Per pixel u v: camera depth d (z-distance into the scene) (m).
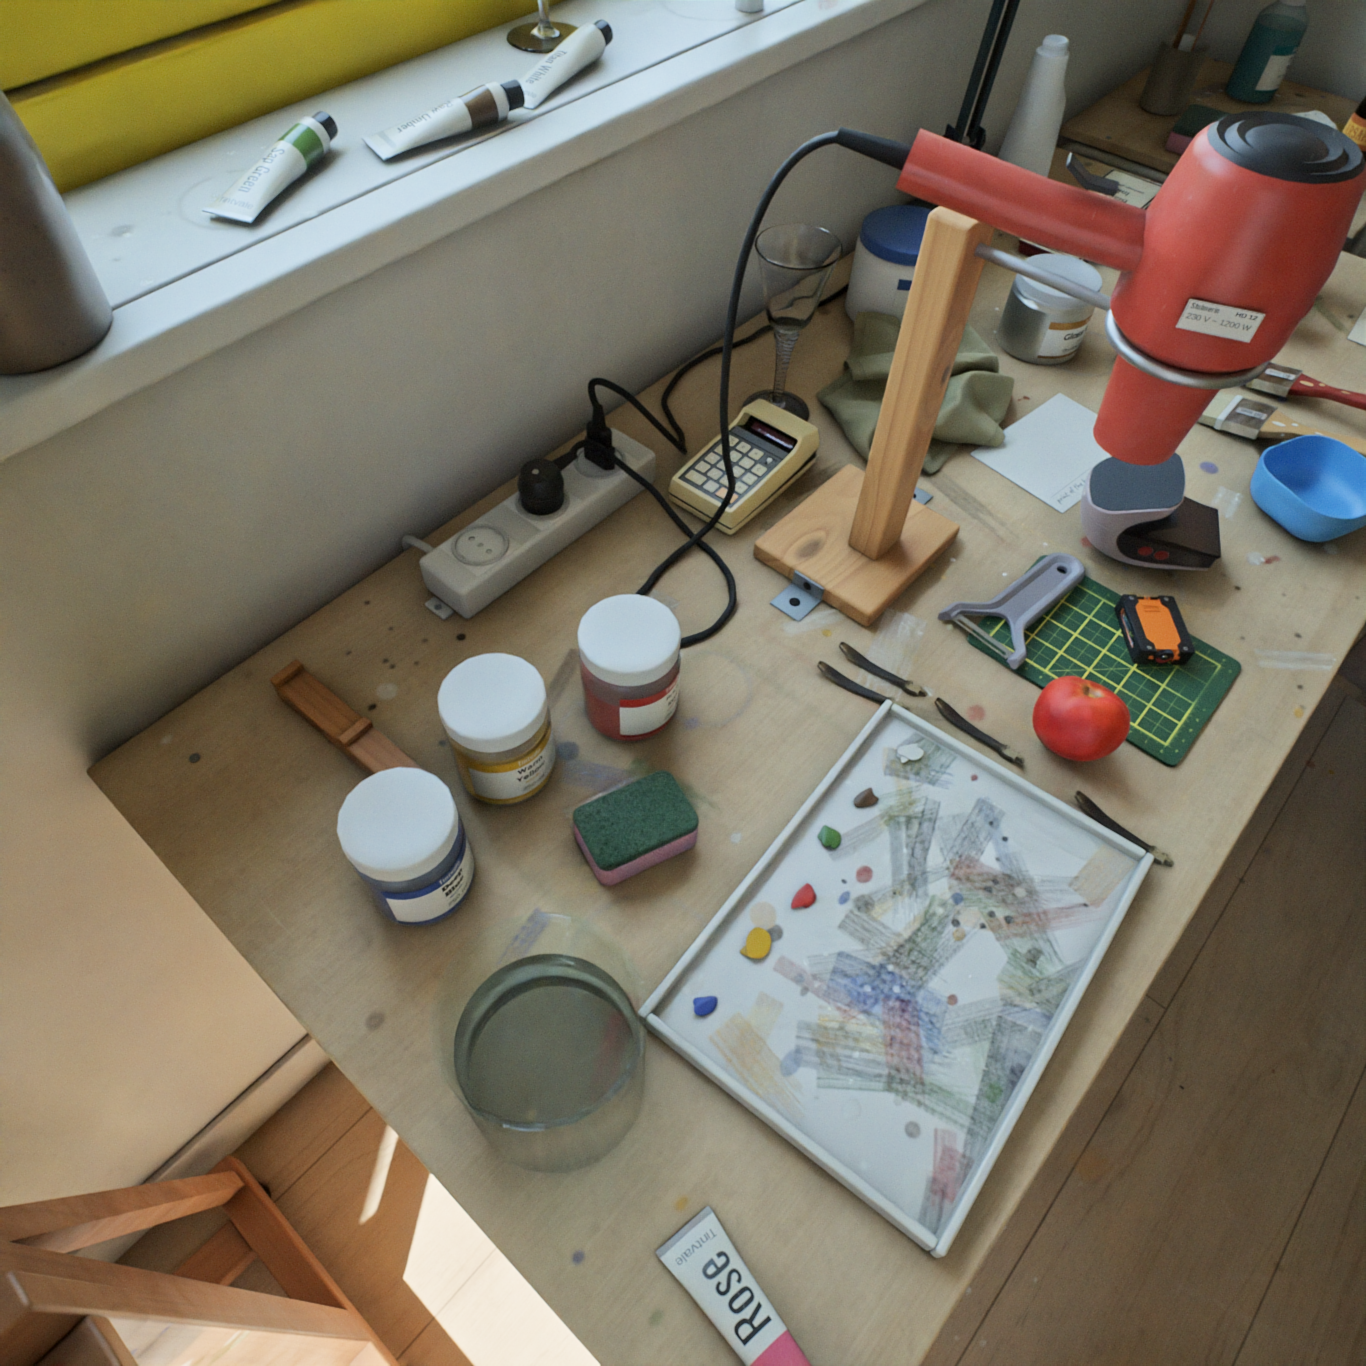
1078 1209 1.193
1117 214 0.487
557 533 0.796
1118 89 1.439
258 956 0.607
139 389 0.530
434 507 0.841
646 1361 0.482
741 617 0.777
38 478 0.559
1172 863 0.644
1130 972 0.603
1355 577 0.809
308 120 0.620
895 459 0.706
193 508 0.653
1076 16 1.240
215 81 0.647
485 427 0.832
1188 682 0.737
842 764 0.676
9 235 0.447
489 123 0.663
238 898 0.630
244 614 0.743
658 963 0.607
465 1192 0.528
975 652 0.757
